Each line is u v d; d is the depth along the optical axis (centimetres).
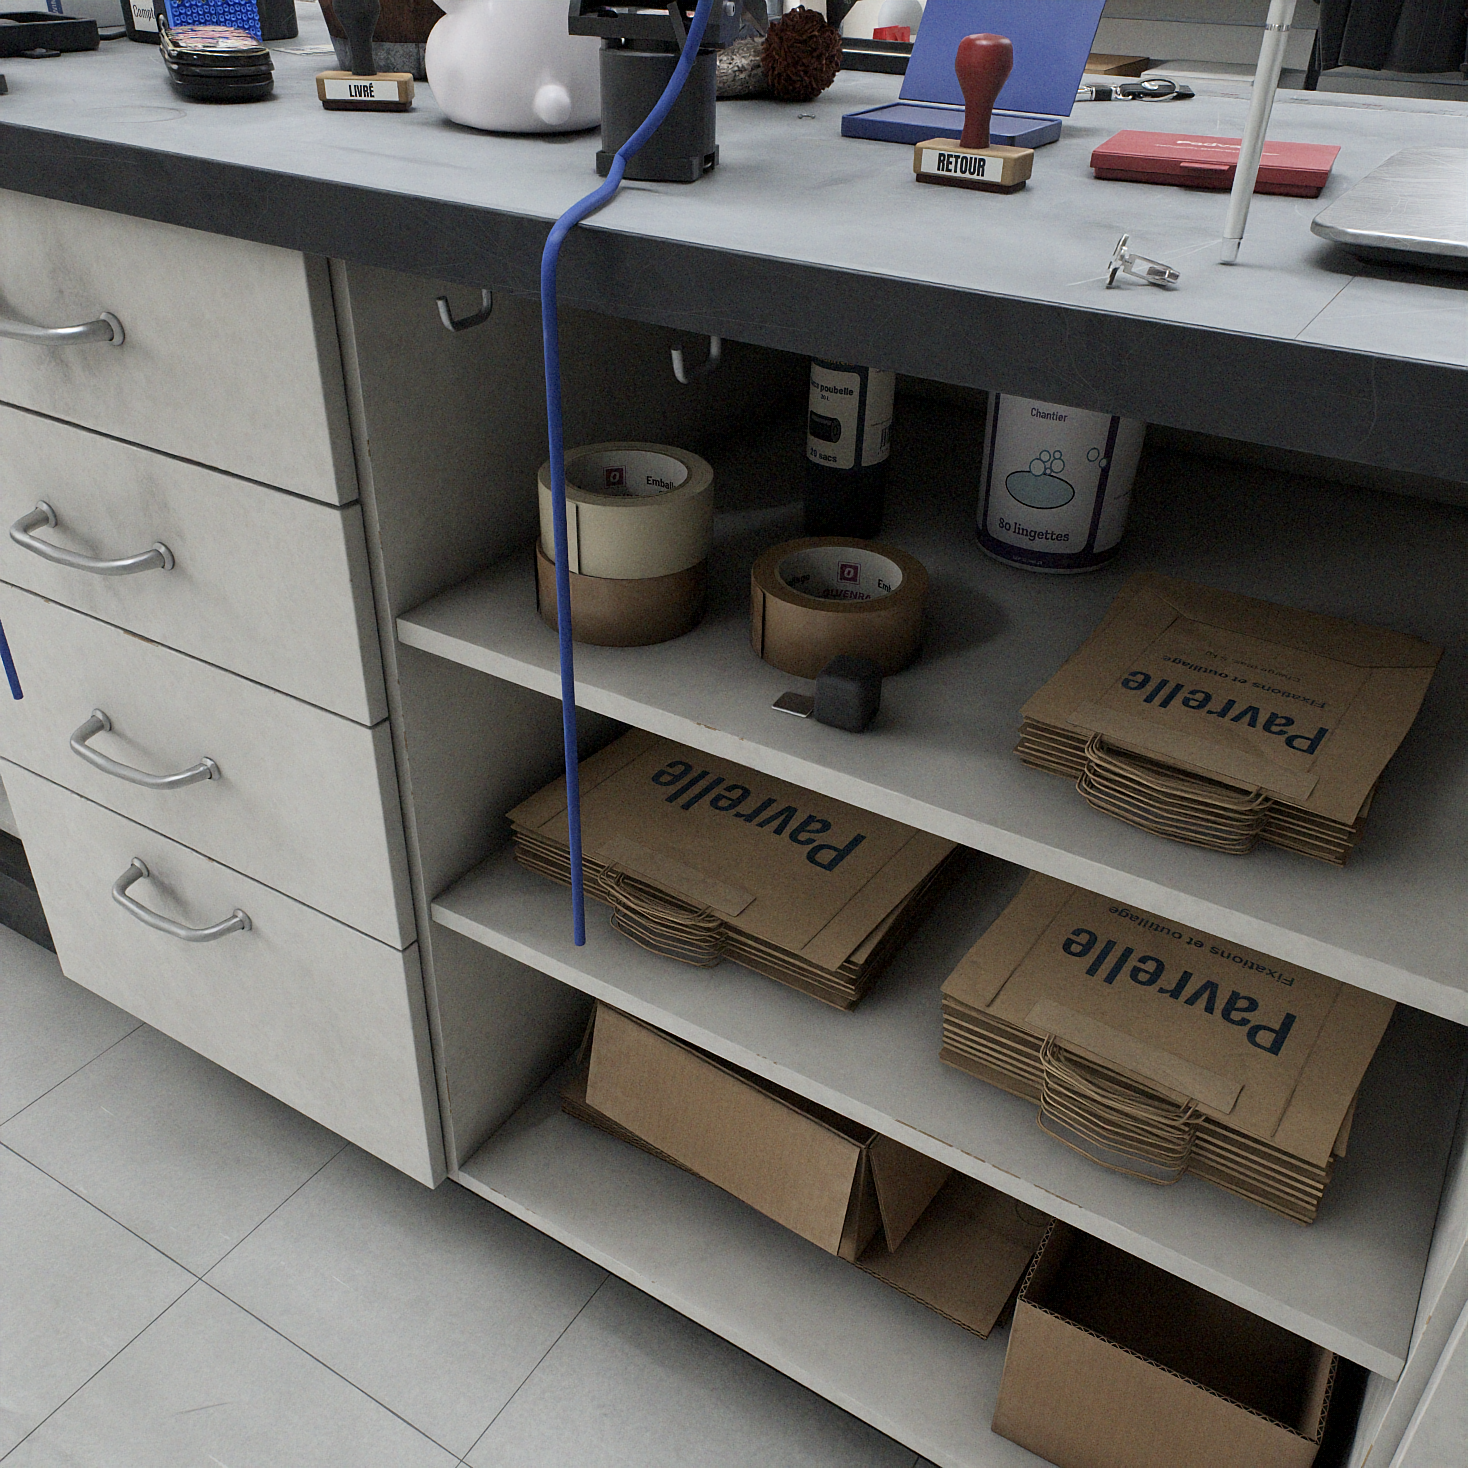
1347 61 311.9
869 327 57.5
